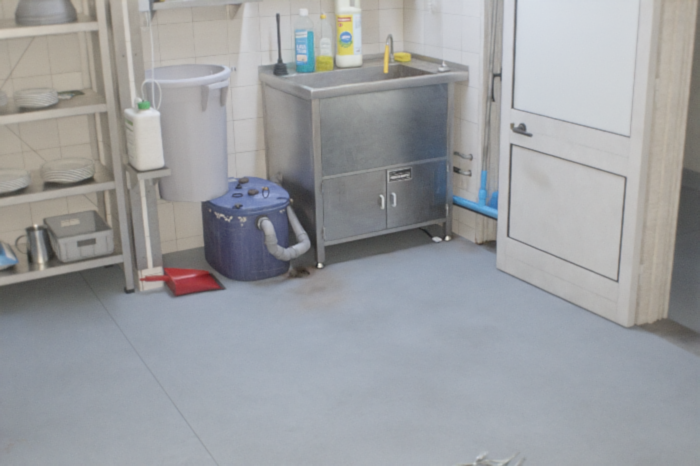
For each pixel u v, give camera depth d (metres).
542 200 4.264
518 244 4.459
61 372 3.703
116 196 4.575
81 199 4.660
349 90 4.472
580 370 3.625
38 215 4.580
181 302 4.338
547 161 4.185
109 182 4.252
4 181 4.088
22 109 4.067
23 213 4.542
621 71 3.727
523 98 4.249
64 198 4.618
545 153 4.183
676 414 3.297
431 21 4.998
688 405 3.353
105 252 4.376
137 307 4.295
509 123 4.342
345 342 3.906
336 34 4.974
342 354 3.802
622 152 3.789
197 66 4.668
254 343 3.915
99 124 4.596
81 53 4.446
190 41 4.694
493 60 4.611
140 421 3.337
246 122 4.966
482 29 4.598
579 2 3.844
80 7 4.383
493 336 3.927
